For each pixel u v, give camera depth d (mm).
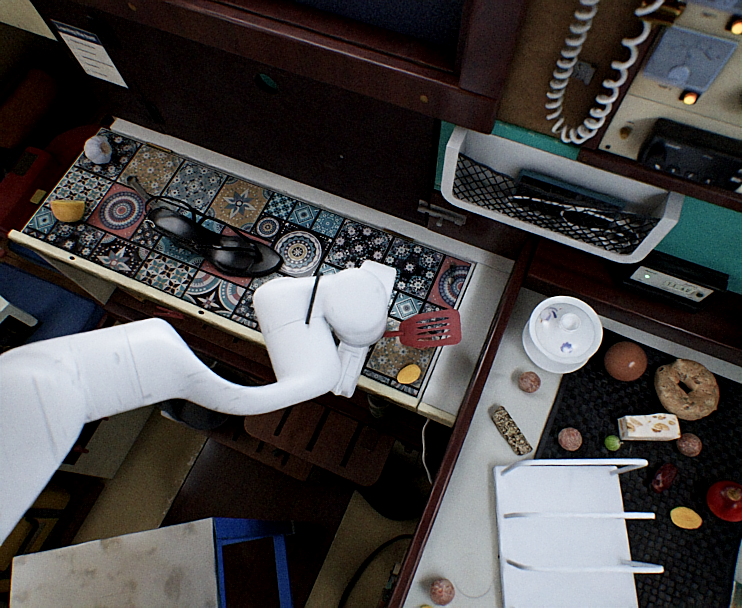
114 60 891
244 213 981
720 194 604
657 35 486
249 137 928
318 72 703
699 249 725
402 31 661
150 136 1053
